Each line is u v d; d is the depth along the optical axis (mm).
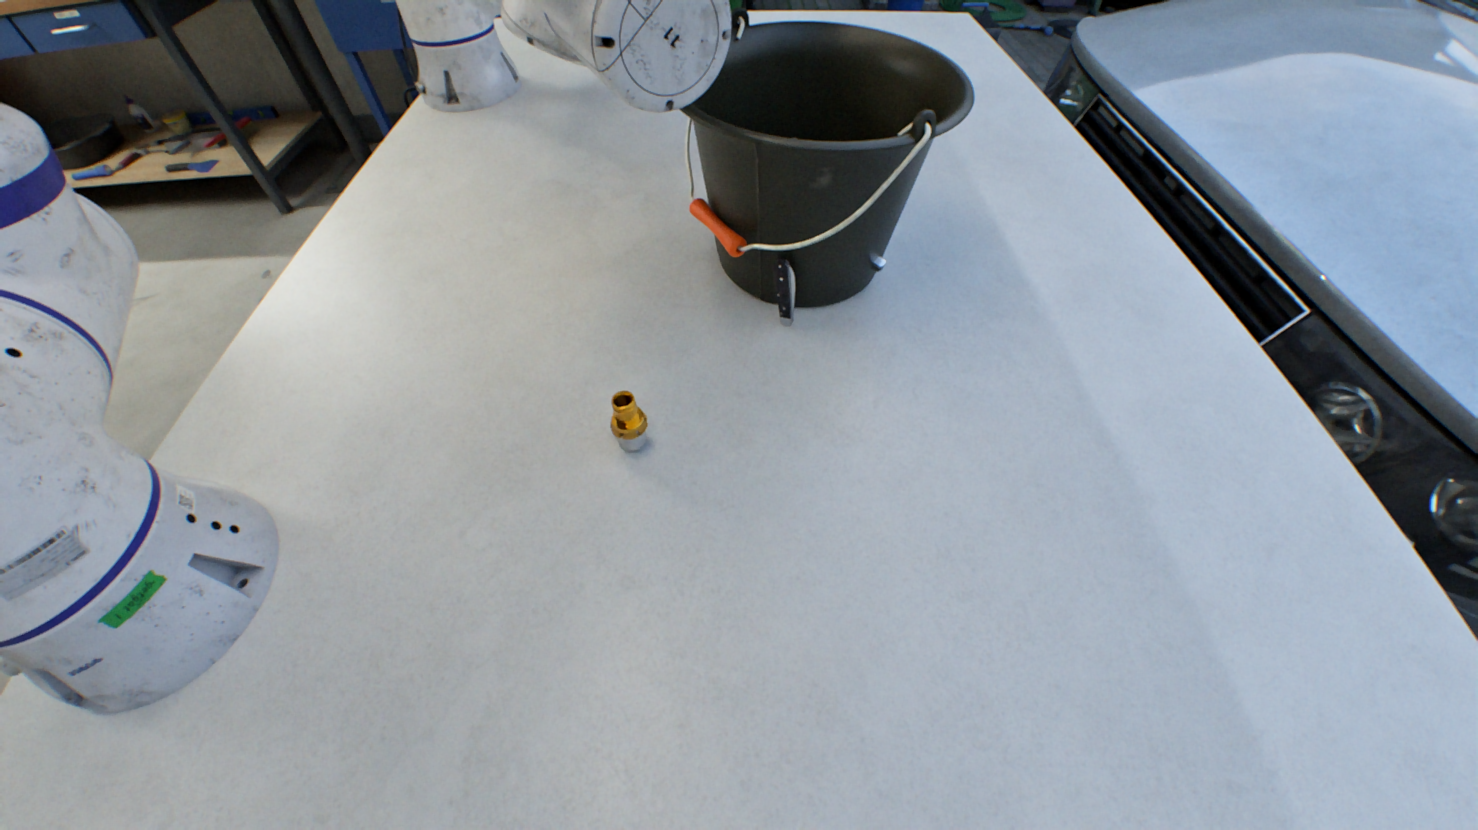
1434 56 919
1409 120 820
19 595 302
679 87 361
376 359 621
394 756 380
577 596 454
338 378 604
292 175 2442
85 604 336
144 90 2346
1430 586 445
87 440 343
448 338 641
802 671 418
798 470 529
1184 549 474
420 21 910
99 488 339
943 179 855
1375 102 864
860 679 413
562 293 689
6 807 347
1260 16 1118
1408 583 448
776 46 646
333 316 667
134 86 2328
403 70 2234
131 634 366
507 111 1014
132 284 466
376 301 683
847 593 455
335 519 497
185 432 558
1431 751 366
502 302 680
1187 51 1108
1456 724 376
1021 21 3699
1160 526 488
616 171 871
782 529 491
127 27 1620
